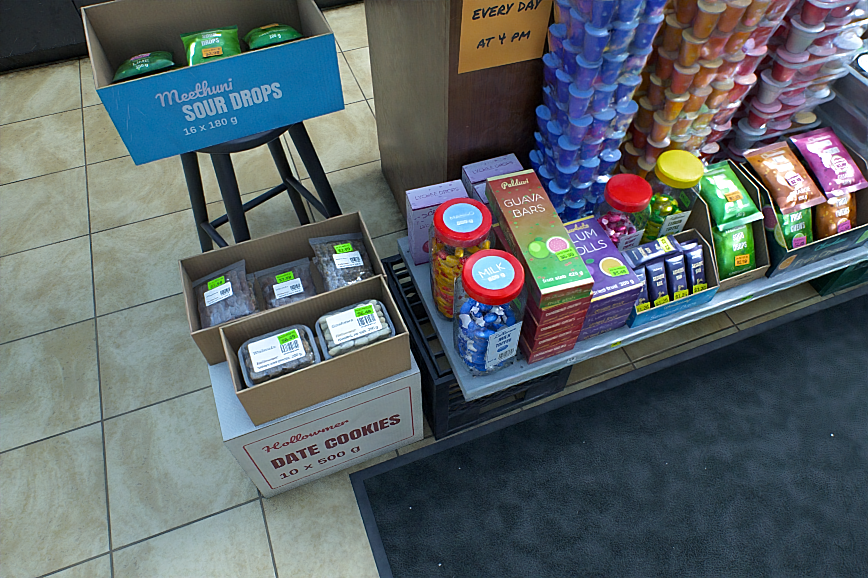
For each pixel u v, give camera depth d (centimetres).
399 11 118.6
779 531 124.2
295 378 97.4
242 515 126.6
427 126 123.9
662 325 117.1
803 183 117.9
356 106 205.8
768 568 120.1
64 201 179.7
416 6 107.9
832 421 138.3
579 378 145.4
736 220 116.0
